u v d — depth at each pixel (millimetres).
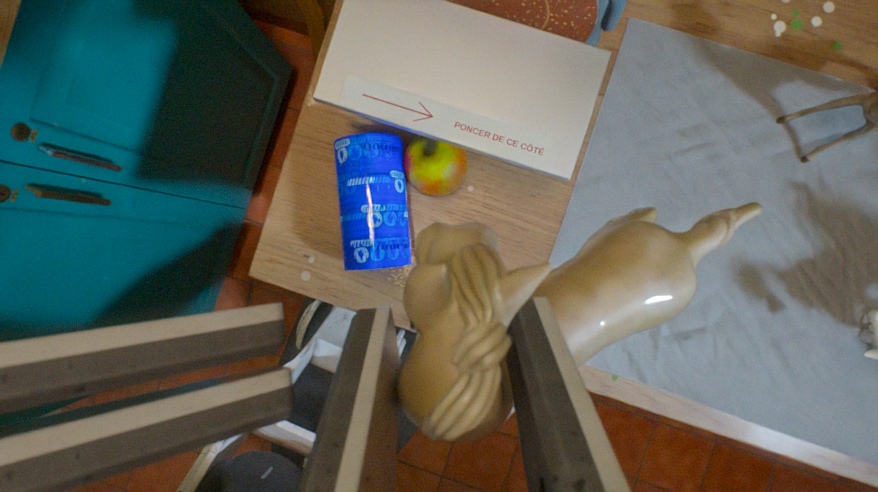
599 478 55
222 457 565
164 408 64
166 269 1042
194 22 872
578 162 517
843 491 1357
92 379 60
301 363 675
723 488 1370
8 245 651
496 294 73
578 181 515
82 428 58
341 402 71
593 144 515
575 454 58
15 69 580
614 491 53
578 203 515
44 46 606
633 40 513
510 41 386
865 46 505
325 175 527
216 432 68
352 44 391
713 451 1372
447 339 74
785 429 507
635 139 513
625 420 1381
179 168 970
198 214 1096
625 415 1381
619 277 129
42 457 55
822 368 505
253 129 1226
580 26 370
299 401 660
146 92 810
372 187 447
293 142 529
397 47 390
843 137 462
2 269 653
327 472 59
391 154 459
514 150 386
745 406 508
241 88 1105
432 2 389
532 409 69
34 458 55
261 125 1269
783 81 507
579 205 515
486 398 70
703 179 510
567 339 125
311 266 528
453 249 83
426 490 1402
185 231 1076
